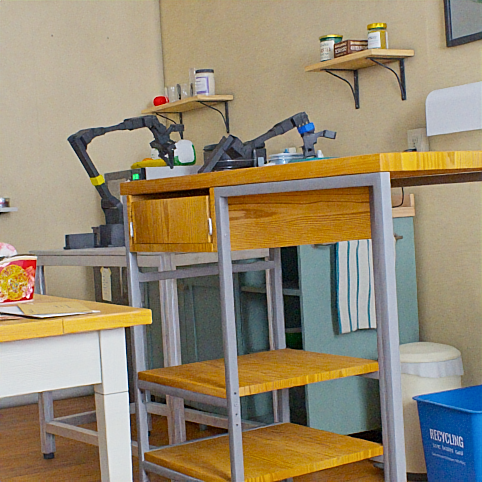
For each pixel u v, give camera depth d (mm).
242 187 2274
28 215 4996
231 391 2365
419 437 3223
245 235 2421
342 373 2584
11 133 4956
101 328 1634
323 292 3448
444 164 1994
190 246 2470
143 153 5309
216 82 4883
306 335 3412
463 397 3202
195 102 4779
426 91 3584
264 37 4485
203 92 4717
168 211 2543
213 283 3903
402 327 3618
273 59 4434
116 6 5238
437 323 3611
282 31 4358
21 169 4980
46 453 3817
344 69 3887
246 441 2806
